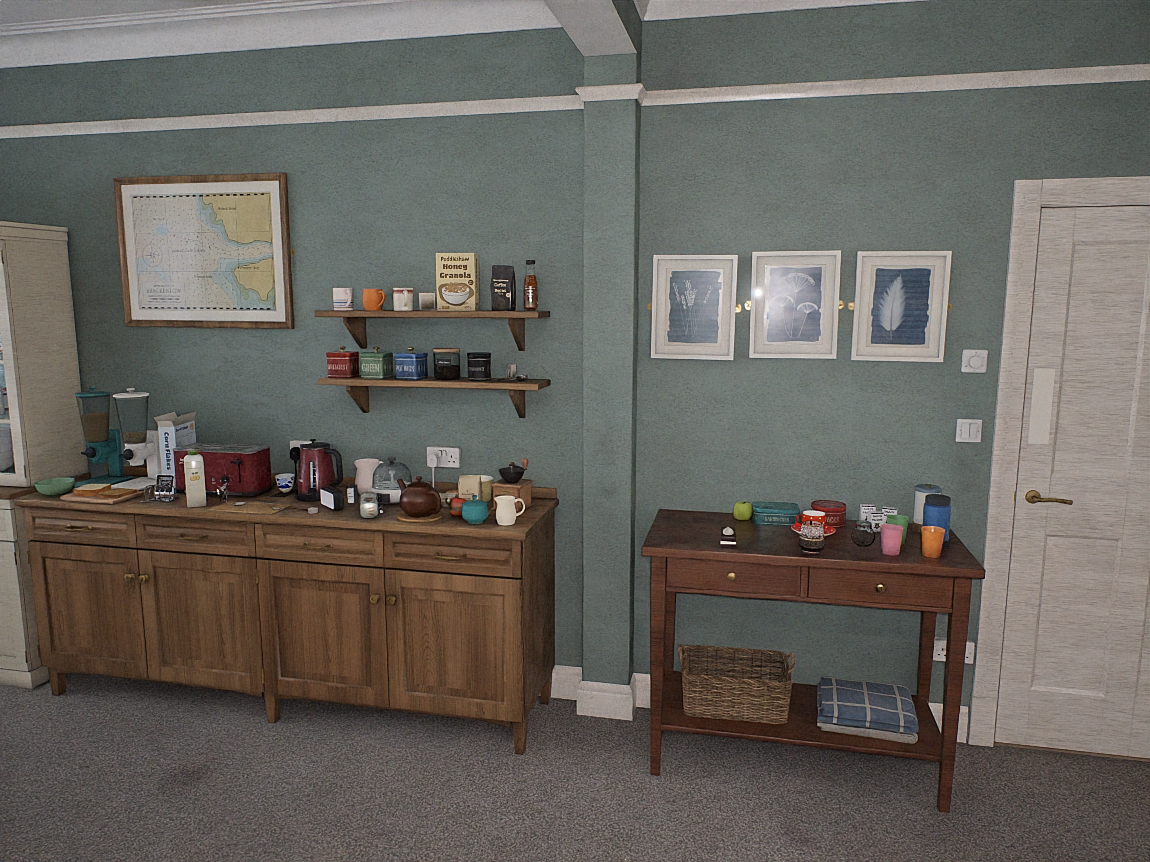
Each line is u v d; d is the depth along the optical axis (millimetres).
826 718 2899
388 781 2962
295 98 3440
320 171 3465
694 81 3082
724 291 3163
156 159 3626
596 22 2665
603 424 3239
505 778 2980
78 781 2962
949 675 2703
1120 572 3019
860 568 2681
